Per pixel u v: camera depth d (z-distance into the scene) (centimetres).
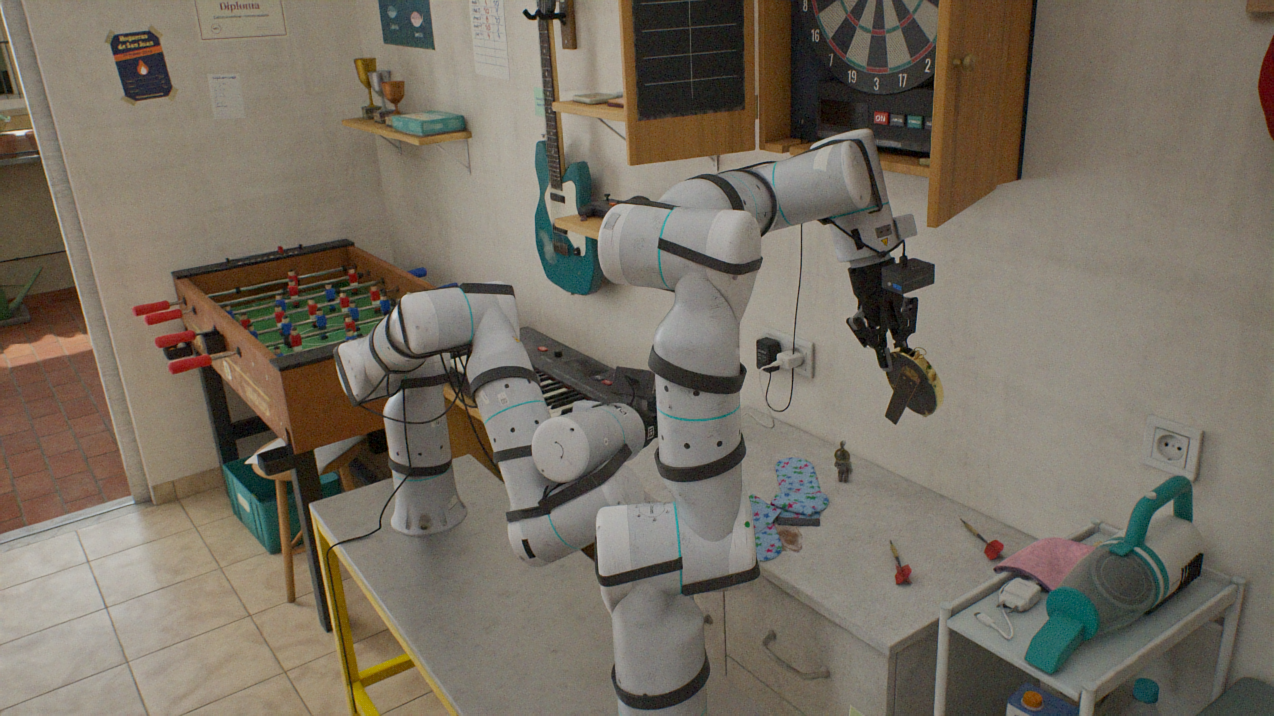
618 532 128.1
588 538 152.5
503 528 211.3
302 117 365.2
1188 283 143.8
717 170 222.0
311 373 263.9
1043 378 167.3
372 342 183.0
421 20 324.4
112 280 343.4
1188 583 142.8
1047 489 172.2
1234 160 134.8
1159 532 142.2
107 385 356.8
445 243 353.9
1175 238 143.7
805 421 219.3
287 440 271.6
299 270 368.1
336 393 269.4
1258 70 129.9
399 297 344.3
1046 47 152.3
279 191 367.4
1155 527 143.3
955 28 128.3
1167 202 143.4
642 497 153.8
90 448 421.2
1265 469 141.7
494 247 323.0
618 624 133.0
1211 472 148.1
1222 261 139.3
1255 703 144.5
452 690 164.6
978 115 142.0
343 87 370.8
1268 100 121.0
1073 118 151.6
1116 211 149.8
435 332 162.0
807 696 172.9
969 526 178.9
